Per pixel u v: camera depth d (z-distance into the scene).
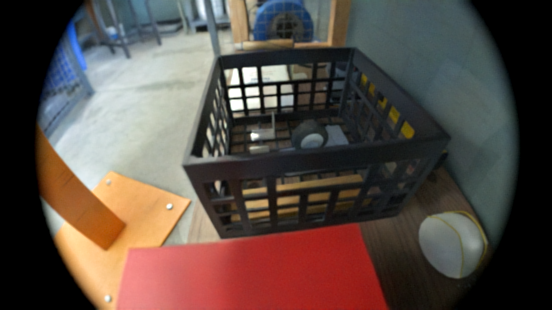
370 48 0.851
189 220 0.654
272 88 0.691
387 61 0.732
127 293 0.145
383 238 0.354
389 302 0.281
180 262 0.165
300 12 1.142
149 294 0.146
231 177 0.248
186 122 1.031
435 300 0.273
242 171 0.242
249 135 0.564
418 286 0.292
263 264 0.164
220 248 0.174
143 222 0.634
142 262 0.164
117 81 1.440
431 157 0.266
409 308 0.271
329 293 0.147
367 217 0.366
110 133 0.992
